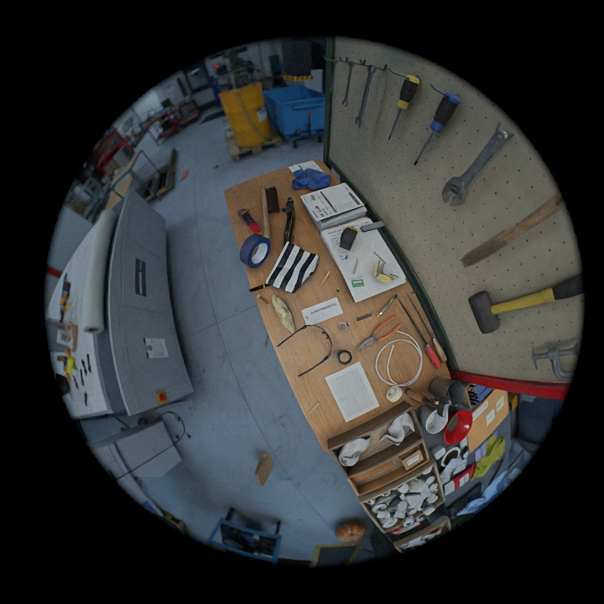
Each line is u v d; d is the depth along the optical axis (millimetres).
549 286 138
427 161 296
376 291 541
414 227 470
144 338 865
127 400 535
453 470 389
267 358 1340
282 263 581
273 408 1245
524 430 799
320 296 568
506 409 428
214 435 1168
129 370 645
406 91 174
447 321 487
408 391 475
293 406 1250
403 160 361
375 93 258
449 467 367
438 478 339
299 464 1119
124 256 840
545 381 147
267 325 548
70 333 520
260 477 870
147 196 1655
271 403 1255
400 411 433
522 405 938
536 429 601
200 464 1072
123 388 547
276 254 604
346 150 560
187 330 1391
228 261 1540
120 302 739
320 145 1974
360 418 476
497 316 278
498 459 357
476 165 168
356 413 480
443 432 410
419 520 299
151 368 825
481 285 317
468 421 409
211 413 1220
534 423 669
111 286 682
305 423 1216
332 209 575
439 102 153
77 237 1251
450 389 455
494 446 370
